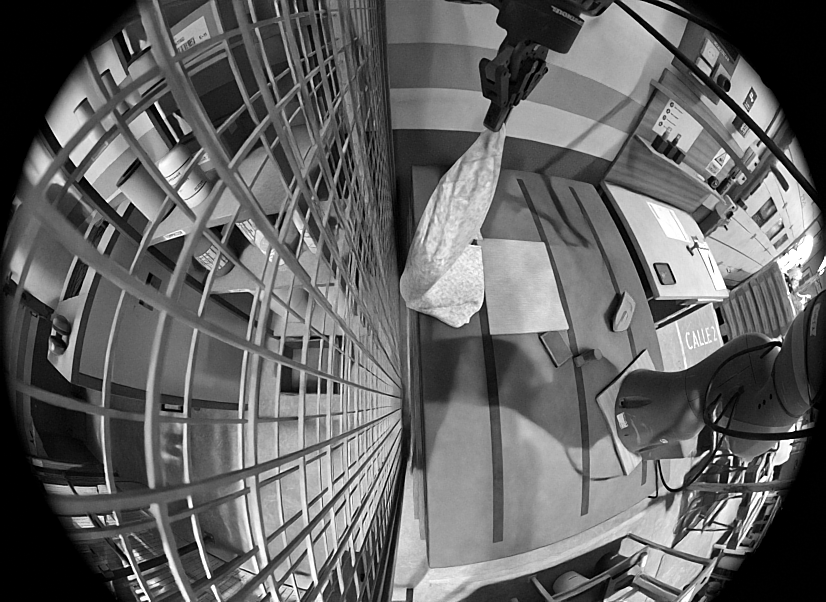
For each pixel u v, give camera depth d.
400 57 0.438
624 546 0.783
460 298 0.558
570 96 0.490
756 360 0.117
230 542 0.841
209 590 0.432
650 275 0.606
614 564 0.632
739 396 0.135
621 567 0.558
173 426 1.127
